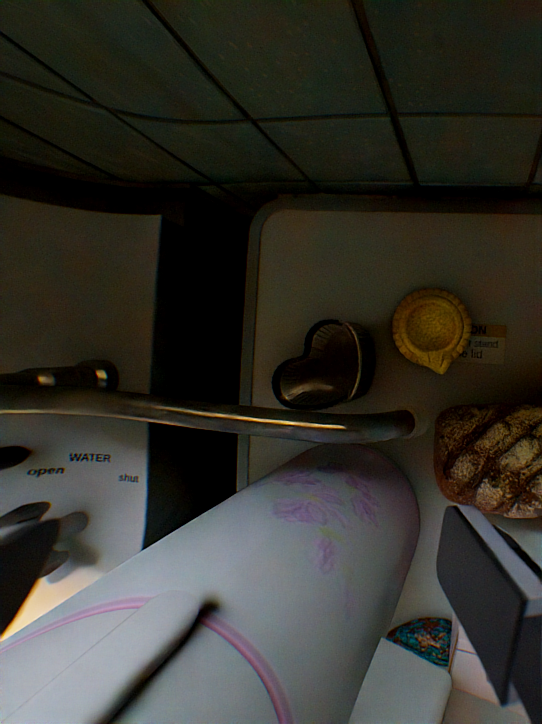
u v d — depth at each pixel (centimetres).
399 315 37.1
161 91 25.2
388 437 23.5
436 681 20.0
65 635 13.5
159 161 34.5
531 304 37.4
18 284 38.1
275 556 18.6
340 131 28.4
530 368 37.5
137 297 36.9
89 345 37.6
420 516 38.8
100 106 28.8
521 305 37.5
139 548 37.1
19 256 38.1
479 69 20.9
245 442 40.6
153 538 38.5
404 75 21.9
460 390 38.2
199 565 16.2
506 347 37.7
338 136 29.2
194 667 12.6
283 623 15.4
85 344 37.6
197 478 45.1
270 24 19.1
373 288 39.2
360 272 39.3
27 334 38.1
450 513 9.7
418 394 38.7
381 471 34.6
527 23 17.9
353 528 24.7
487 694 24.7
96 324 37.5
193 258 42.2
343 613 18.7
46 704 11.2
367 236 39.2
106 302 37.3
